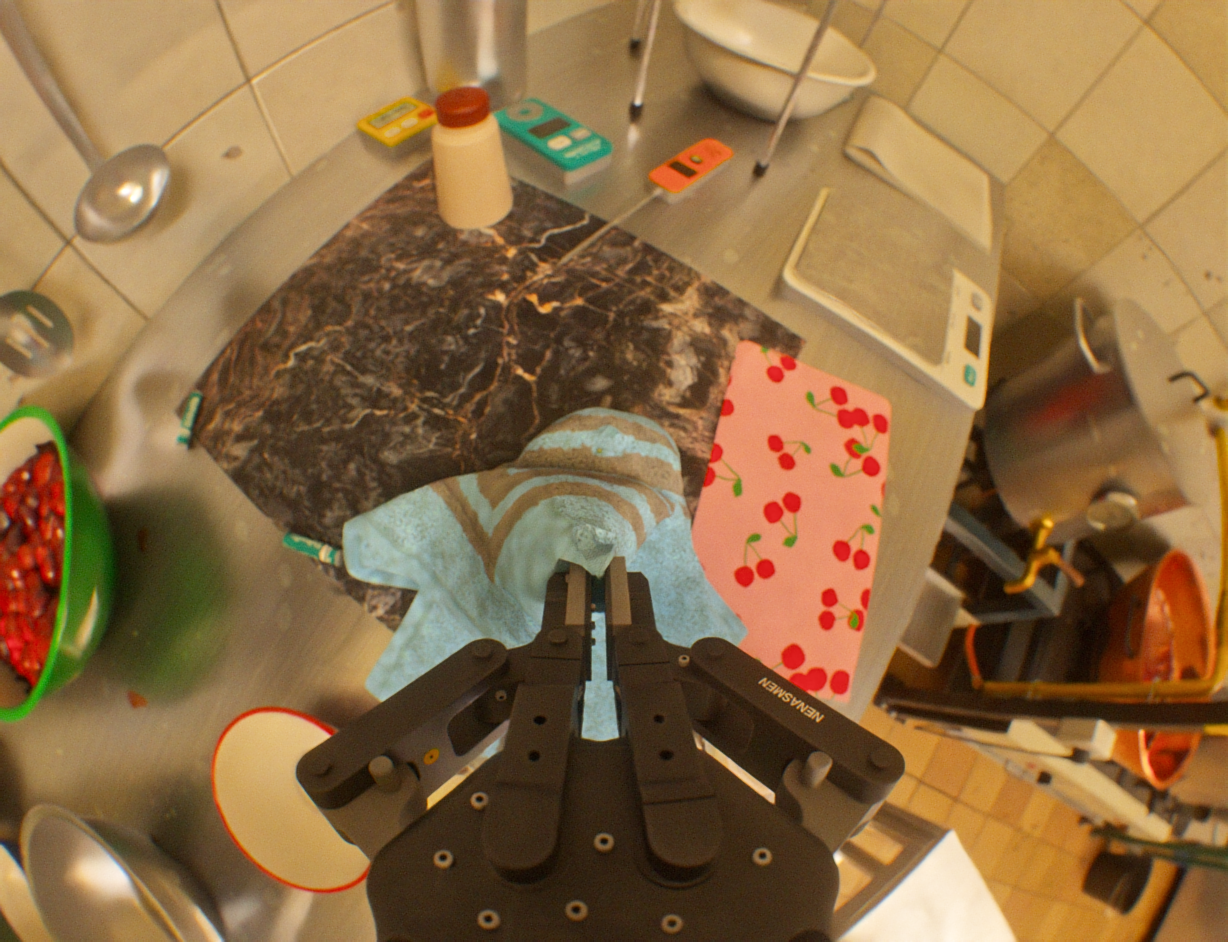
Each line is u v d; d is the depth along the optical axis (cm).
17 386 18.9
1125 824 72.9
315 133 34.6
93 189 16.9
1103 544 89.9
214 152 26.3
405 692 9.8
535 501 18.2
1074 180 42.6
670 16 52.5
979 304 38.2
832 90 36.5
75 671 17.1
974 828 104.6
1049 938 89.3
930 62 43.7
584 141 36.7
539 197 36.8
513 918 5.6
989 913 39.1
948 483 34.0
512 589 17.5
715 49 35.5
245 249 32.8
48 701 19.4
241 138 27.8
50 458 19.0
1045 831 104.7
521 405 31.3
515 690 11.2
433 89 37.2
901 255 37.8
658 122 42.2
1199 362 43.3
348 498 28.3
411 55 36.6
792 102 32.5
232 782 18.9
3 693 13.1
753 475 31.8
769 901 5.8
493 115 36.9
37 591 16.7
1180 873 94.5
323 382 30.2
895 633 30.1
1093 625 81.8
